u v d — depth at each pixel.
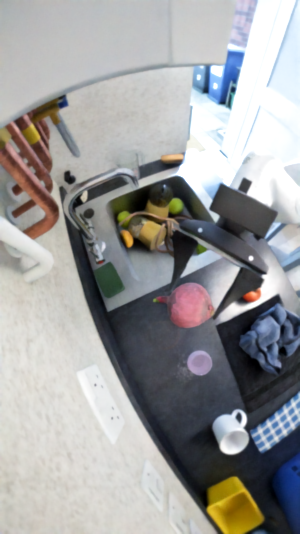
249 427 0.414
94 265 0.574
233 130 1.586
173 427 0.425
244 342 0.462
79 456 0.145
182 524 0.168
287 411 0.412
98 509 0.100
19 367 0.152
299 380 0.447
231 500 0.314
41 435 0.121
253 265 0.235
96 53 0.054
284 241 1.593
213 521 0.248
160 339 0.508
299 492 0.219
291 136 0.981
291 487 0.249
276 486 0.294
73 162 0.544
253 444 0.391
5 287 0.187
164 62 0.072
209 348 0.498
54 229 0.441
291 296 0.537
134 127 0.530
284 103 0.848
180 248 0.264
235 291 0.244
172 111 0.521
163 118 0.538
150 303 0.539
